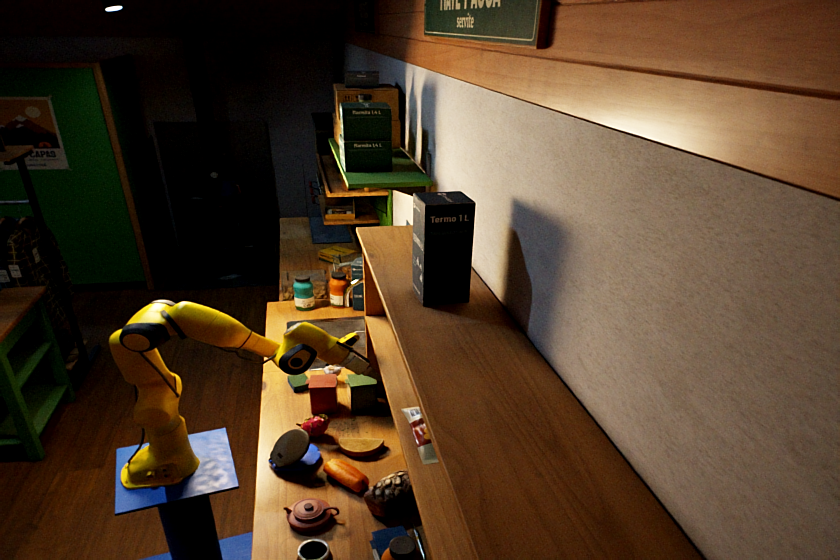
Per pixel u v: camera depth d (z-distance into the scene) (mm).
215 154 5298
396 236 1888
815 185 551
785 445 615
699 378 739
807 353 577
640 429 883
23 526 2757
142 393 1903
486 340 1264
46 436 3344
